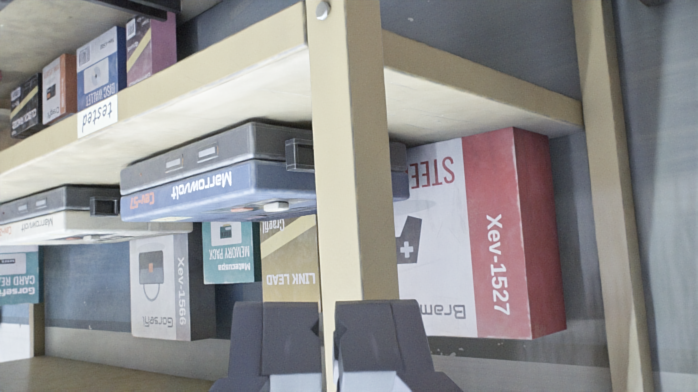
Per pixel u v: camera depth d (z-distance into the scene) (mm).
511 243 577
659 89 592
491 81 482
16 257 1441
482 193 600
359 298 300
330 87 319
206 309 1006
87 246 1463
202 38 1150
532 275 575
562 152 657
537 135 620
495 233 589
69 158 607
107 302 1380
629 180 597
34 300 1437
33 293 1438
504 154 586
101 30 1192
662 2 585
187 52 1184
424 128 568
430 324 636
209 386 1026
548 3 674
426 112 506
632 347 567
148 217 619
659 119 591
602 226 590
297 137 509
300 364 94
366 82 320
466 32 746
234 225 922
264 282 854
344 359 96
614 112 588
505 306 579
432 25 782
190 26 1180
